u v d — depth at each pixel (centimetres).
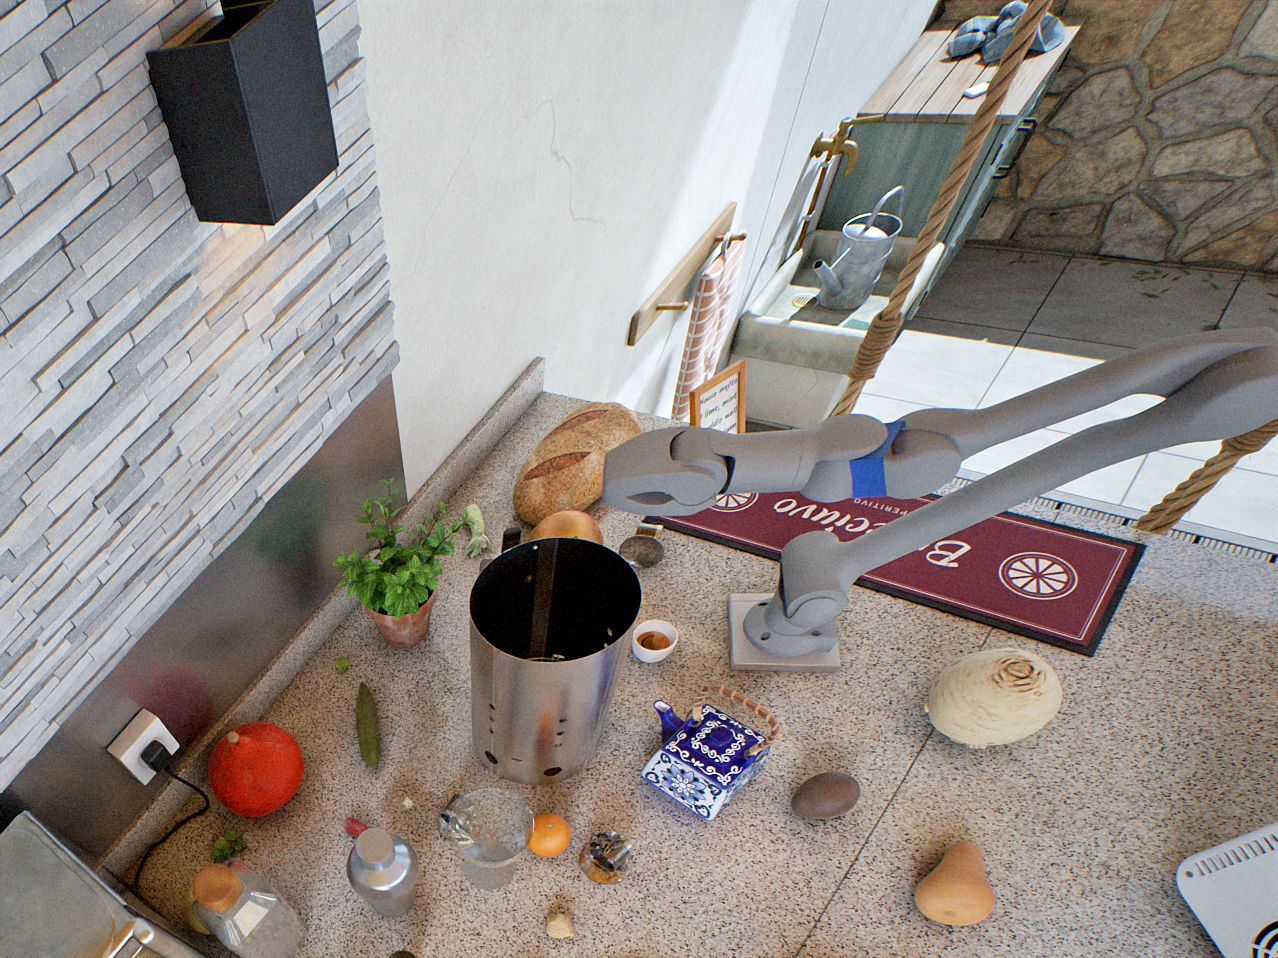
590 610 85.8
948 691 77.7
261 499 89.5
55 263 56.7
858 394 114.2
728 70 122.9
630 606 76.8
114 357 65.0
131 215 58.3
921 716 84.9
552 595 87.3
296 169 56.1
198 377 73.2
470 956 90.5
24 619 73.2
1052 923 71.6
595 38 92.4
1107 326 197.3
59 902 74.1
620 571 76.3
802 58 142.9
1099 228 204.1
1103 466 61.9
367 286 82.9
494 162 91.2
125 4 49.7
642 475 74.9
